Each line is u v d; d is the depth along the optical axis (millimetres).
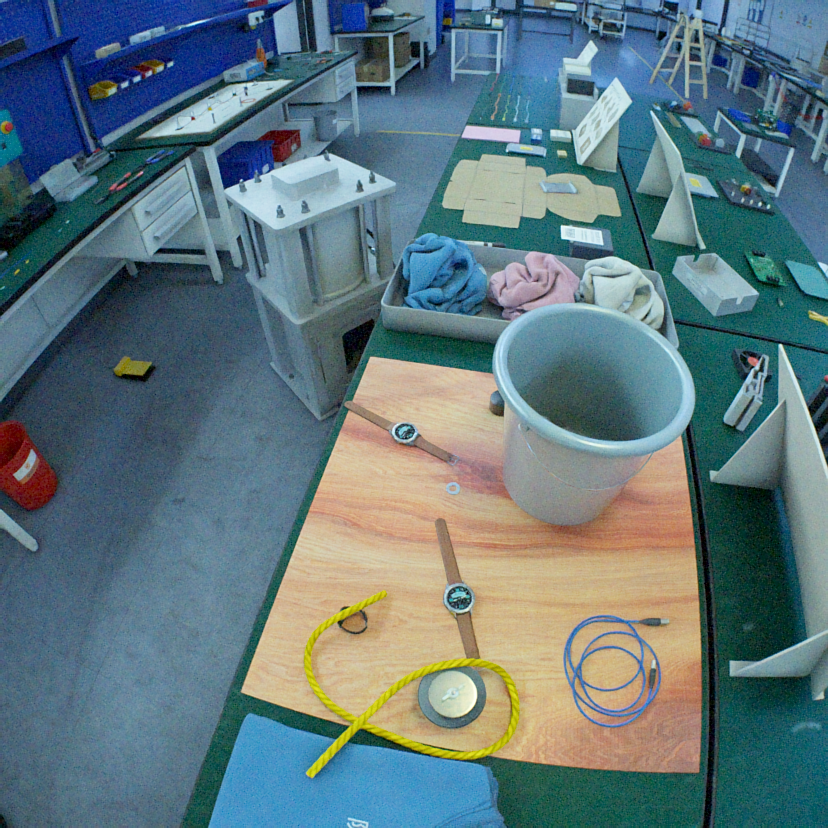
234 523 1666
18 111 1698
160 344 2341
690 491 811
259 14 2981
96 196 1803
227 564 1559
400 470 870
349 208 1467
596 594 698
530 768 537
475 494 832
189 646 1363
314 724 588
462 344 1090
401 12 6061
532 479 708
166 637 1379
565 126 2109
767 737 511
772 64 5245
